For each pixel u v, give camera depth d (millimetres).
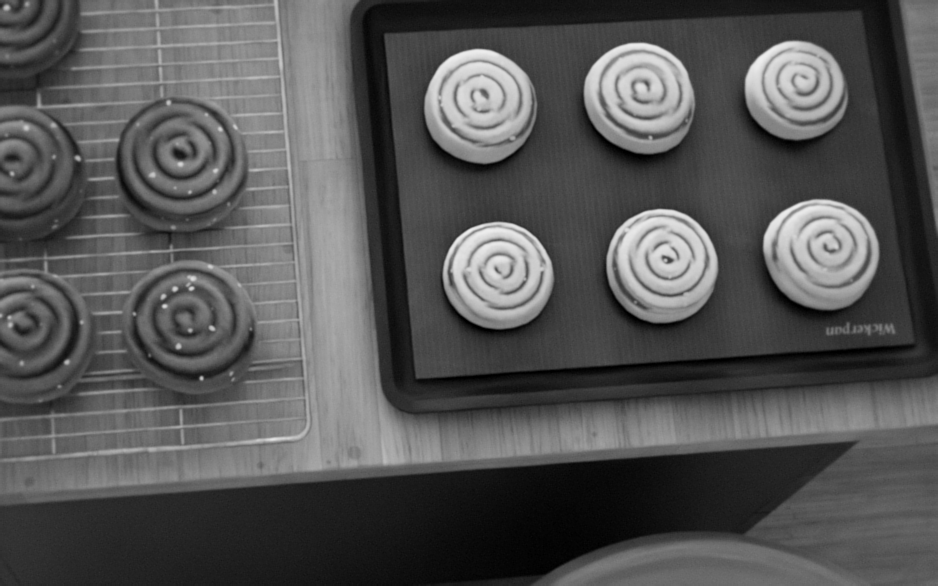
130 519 1712
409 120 1529
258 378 1469
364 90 1519
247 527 1798
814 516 2417
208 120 1459
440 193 1516
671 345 1503
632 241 1487
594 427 1485
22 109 1448
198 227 1459
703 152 1547
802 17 1587
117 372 1442
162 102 1464
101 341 1464
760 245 1531
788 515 2414
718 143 1550
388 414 1472
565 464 1672
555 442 1479
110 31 1511
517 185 1524
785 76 1537
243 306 1427
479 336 1489
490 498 1780
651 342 1502
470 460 1472
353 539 1906
